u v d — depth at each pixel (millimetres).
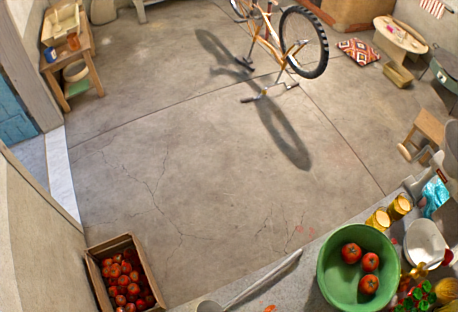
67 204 1898
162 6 3247
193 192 1944
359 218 982
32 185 1211
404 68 2502
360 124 2237
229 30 2889
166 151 2106
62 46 1975
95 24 3075
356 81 2506
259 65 2577
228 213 1870
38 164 2070
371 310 748
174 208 1888
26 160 2094
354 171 2016
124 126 2232
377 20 2660
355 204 1888
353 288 855
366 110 2319
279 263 913
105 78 2543
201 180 1987
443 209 827
